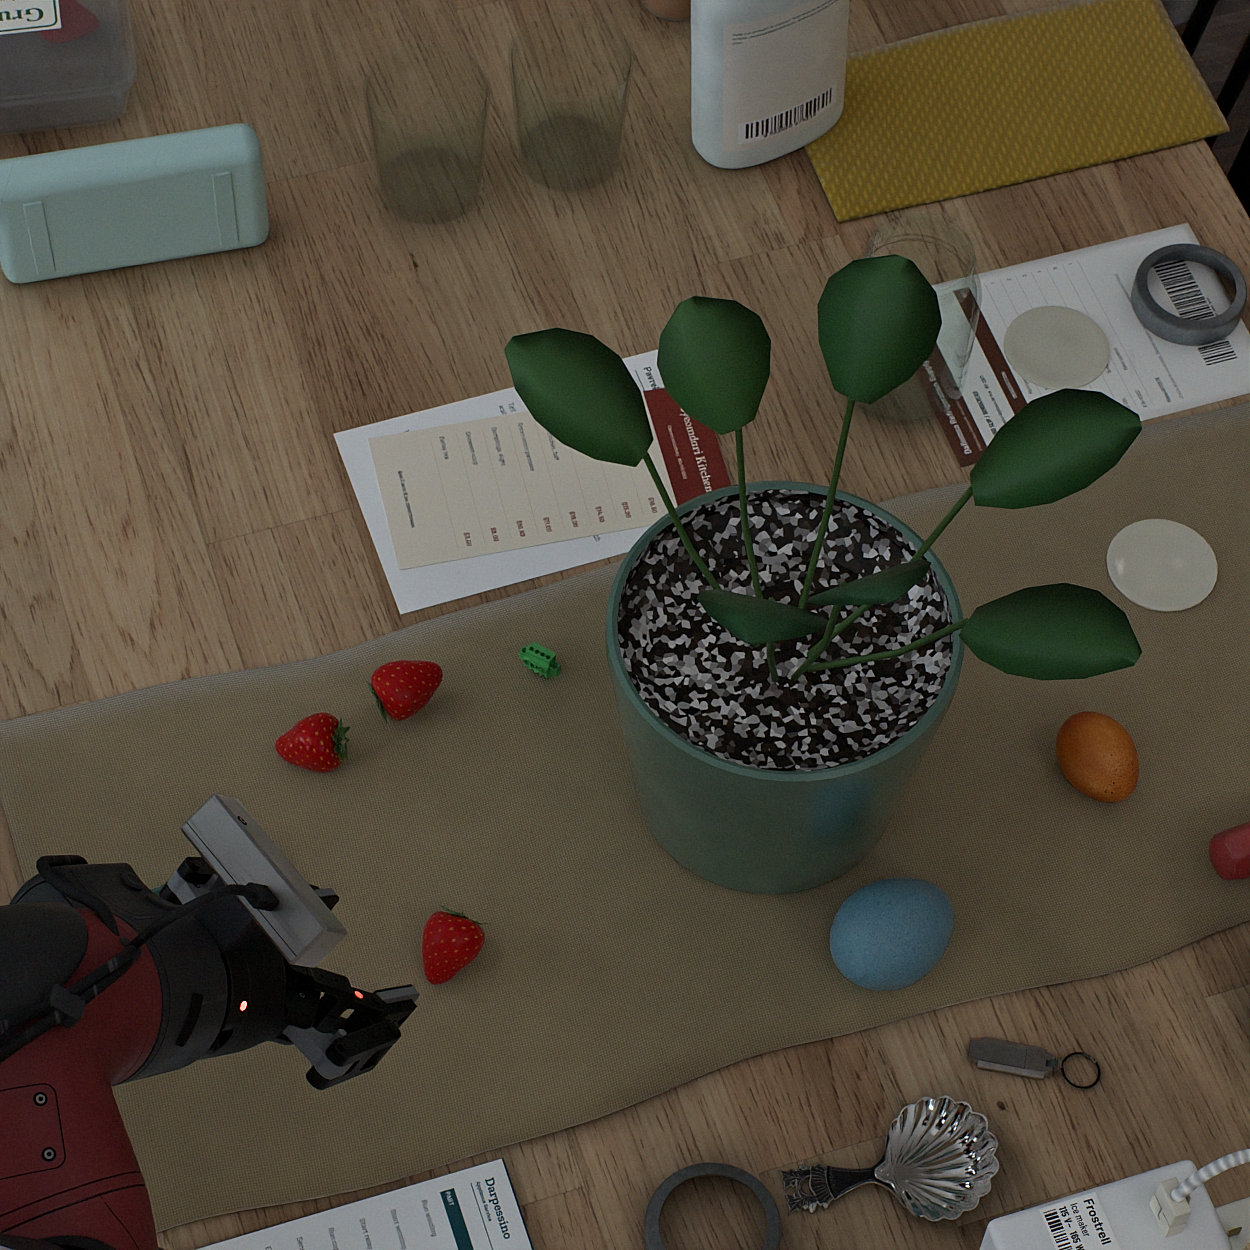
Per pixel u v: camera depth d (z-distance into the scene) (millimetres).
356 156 2011
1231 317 1941
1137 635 1824
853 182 2007
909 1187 1628
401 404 1902
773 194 2006
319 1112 1639
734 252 1978
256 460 1875
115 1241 1281
